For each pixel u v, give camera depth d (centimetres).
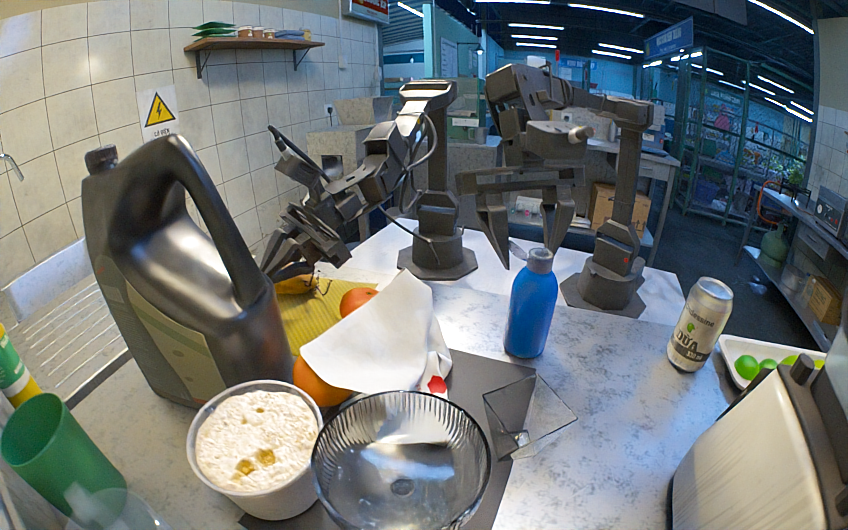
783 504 8.6
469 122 245.9
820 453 7.8
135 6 86.2
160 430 32.7
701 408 31.0
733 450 16.1
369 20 244.3
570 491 26.3
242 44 135.1
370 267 90.1
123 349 44.7
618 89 881.0
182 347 30.2
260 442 24.7
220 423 26.1
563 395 36.7
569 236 283.9
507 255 38.2
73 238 93.7
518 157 34.4
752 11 355.6
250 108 165.4
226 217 28.8
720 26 526.3
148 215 28.3
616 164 200.4
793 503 7.8
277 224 207.4
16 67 52.4
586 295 70.9
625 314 66.4
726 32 420.4
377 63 274.0
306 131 213.9
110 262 26.4
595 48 850.8
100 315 52.7
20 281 70.5
